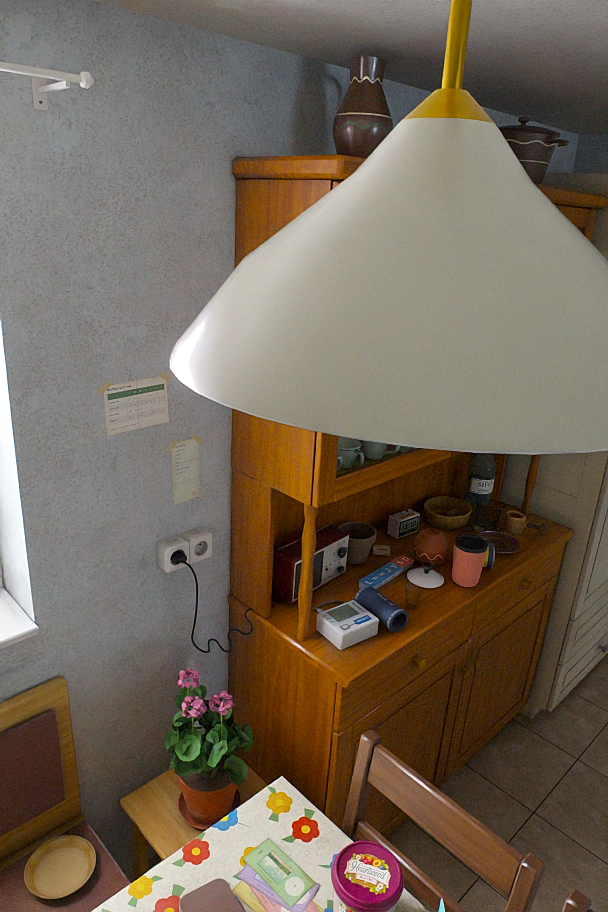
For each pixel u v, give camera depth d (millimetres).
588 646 2519
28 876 1331
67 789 1472
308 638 1541
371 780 1207
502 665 2134
